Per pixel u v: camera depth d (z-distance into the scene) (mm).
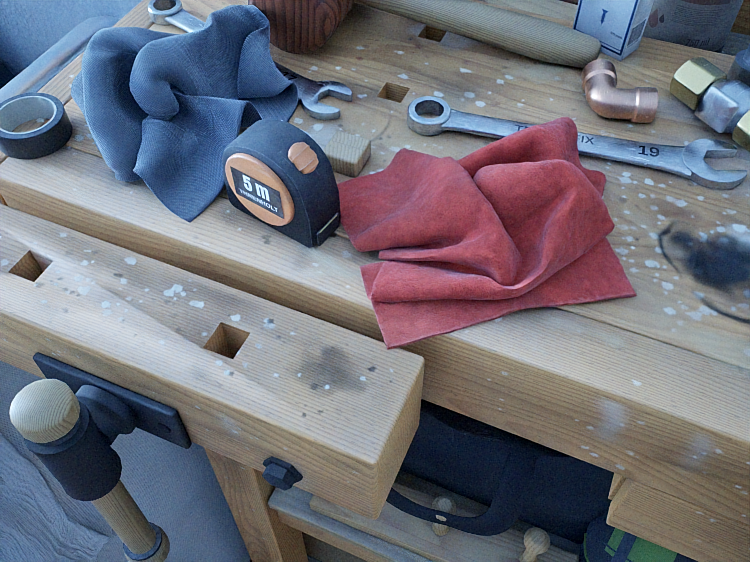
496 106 551
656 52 590
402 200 469
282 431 393
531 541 712
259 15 552
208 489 1005
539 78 571
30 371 500
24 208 526
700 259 456
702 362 411
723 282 445
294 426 388
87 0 1078
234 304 439
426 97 539
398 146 524
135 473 851
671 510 468
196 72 508
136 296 443
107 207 489
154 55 483
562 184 429
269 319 431
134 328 428
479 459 756
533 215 437
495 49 595
